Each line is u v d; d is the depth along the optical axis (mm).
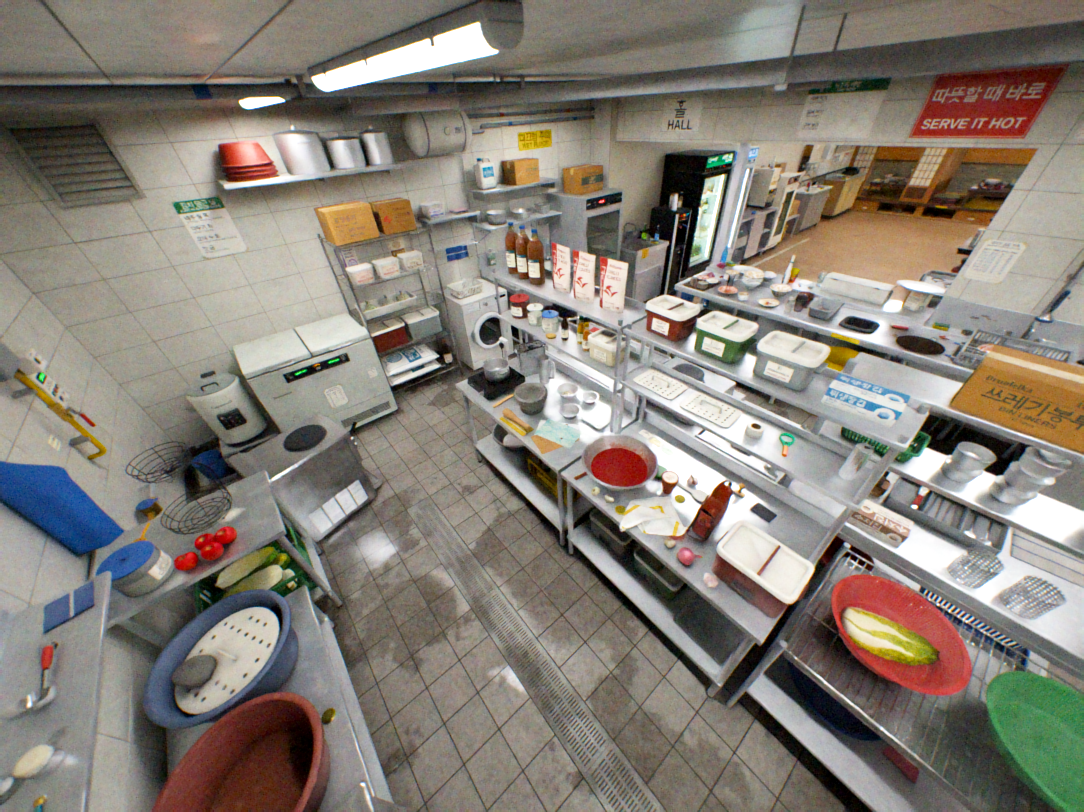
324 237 3492
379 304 3873
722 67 1008
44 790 962
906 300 3279
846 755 1572
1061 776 1201
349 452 2756
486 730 1922
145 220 2754
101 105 2403
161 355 3147
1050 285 2643
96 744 1350
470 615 2364
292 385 3211
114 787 1329
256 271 3290
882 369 1506
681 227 5307
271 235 3243
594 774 1779
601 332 2245
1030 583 1546
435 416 3940
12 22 641
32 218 2446
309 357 3200
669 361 2810
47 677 1147
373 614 2396
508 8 668
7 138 2245
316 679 1740
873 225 8733
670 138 4162
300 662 1798
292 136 2809
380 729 1945
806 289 3712
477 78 2164
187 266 3002
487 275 4746
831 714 1677
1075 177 2391
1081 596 1499
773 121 3413
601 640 2220
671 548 1735
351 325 3555
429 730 1933
